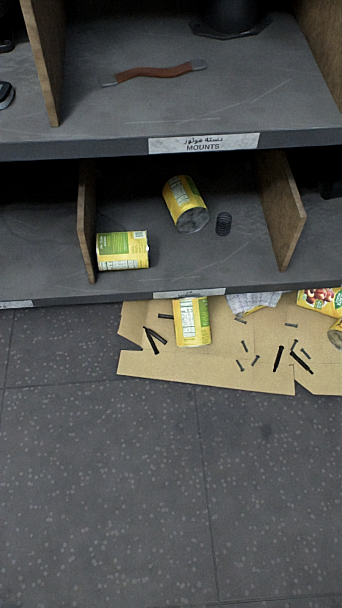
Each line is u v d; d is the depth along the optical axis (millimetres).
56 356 957
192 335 894
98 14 745
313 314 996
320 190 995
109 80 634
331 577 740
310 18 680
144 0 771
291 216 813
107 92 626
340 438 861
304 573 742
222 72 653
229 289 894
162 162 1085
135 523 783
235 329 988
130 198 1019
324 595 727
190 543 766
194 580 737
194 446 853
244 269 908
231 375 928
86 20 735
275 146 604
